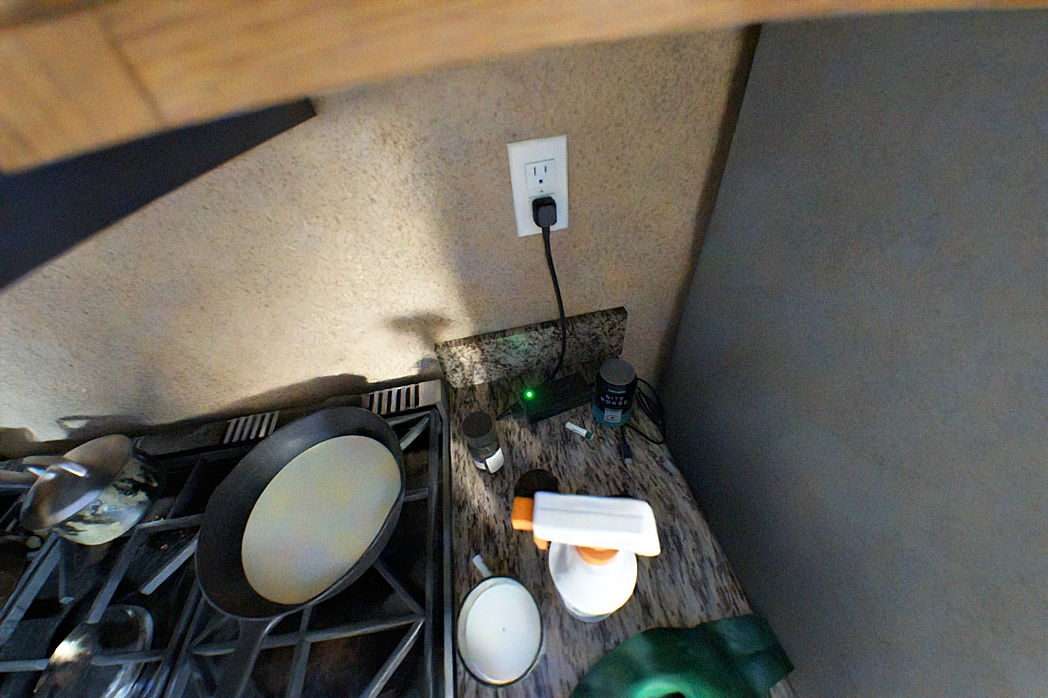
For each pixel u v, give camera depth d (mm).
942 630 221
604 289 520
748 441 423
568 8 75
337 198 375
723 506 505
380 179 368
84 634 366
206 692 301
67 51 66
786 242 313
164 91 74
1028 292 159
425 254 438
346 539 392
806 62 254
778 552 397
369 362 554
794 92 271
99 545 480
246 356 508
